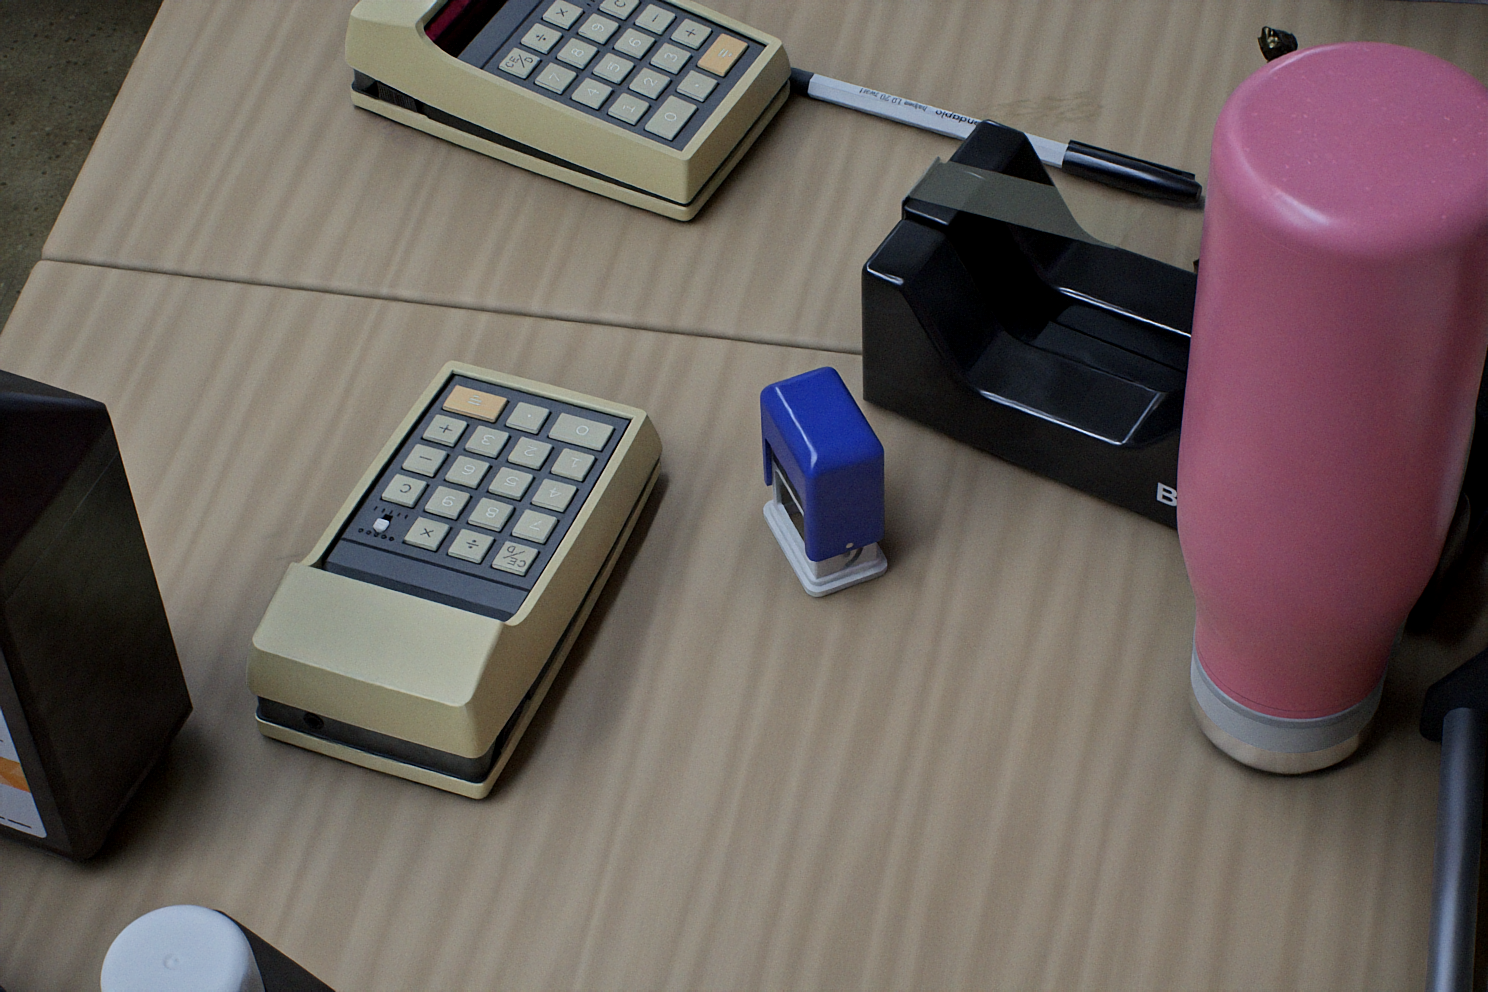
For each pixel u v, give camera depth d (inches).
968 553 36.68
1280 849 33.81
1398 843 33.81
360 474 37.84
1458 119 28.48
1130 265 38.11
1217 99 41.66
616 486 36.15
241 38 43.18
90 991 33.17
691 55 40.96
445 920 33.60
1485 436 35.73
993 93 41.90
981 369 37.02
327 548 35.29
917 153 41.18
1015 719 35.08
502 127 40.69
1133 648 35.68
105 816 33.80
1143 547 36.65
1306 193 27.92
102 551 32.02
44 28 98.27
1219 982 32.75
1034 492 37.26
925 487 37.38
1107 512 37.02
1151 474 36.17
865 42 42.66
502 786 34.73
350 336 39.36
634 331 39.26
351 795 34.72
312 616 34.20
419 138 41.72
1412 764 34.48
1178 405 35.99
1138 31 42.61
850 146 41.32
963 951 33.11
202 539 37.25
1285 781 34.39
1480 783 33.43
